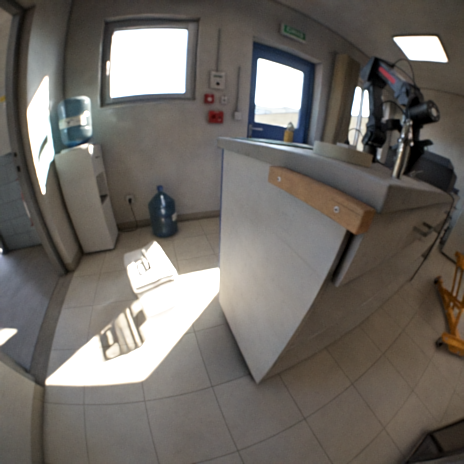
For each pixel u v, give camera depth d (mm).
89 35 686
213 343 891
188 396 635
